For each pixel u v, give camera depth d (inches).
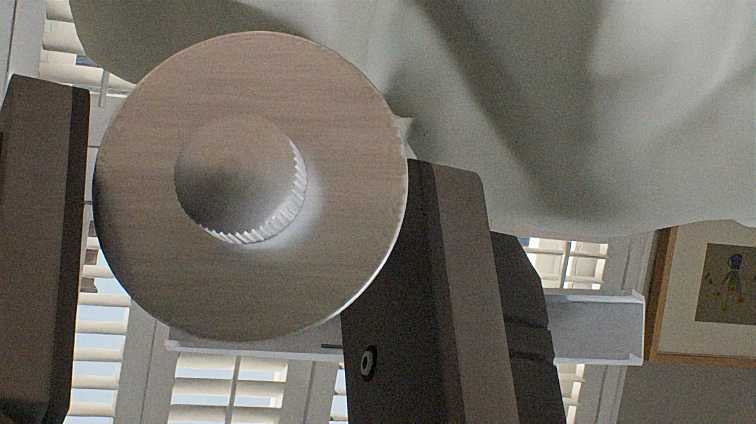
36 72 110.54
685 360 134.61
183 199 5.45
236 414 121.75
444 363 5.63
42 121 5.69
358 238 5.50
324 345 8.90
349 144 5.57
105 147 5.72
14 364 5.00
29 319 5.13
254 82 5.68
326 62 5.65
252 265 5.54
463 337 5.74
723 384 139.18
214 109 5.68
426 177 6.22
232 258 5.56
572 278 129.12
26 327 5.10
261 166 5.39
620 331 8.52
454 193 6.22
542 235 127.66
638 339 8.48
